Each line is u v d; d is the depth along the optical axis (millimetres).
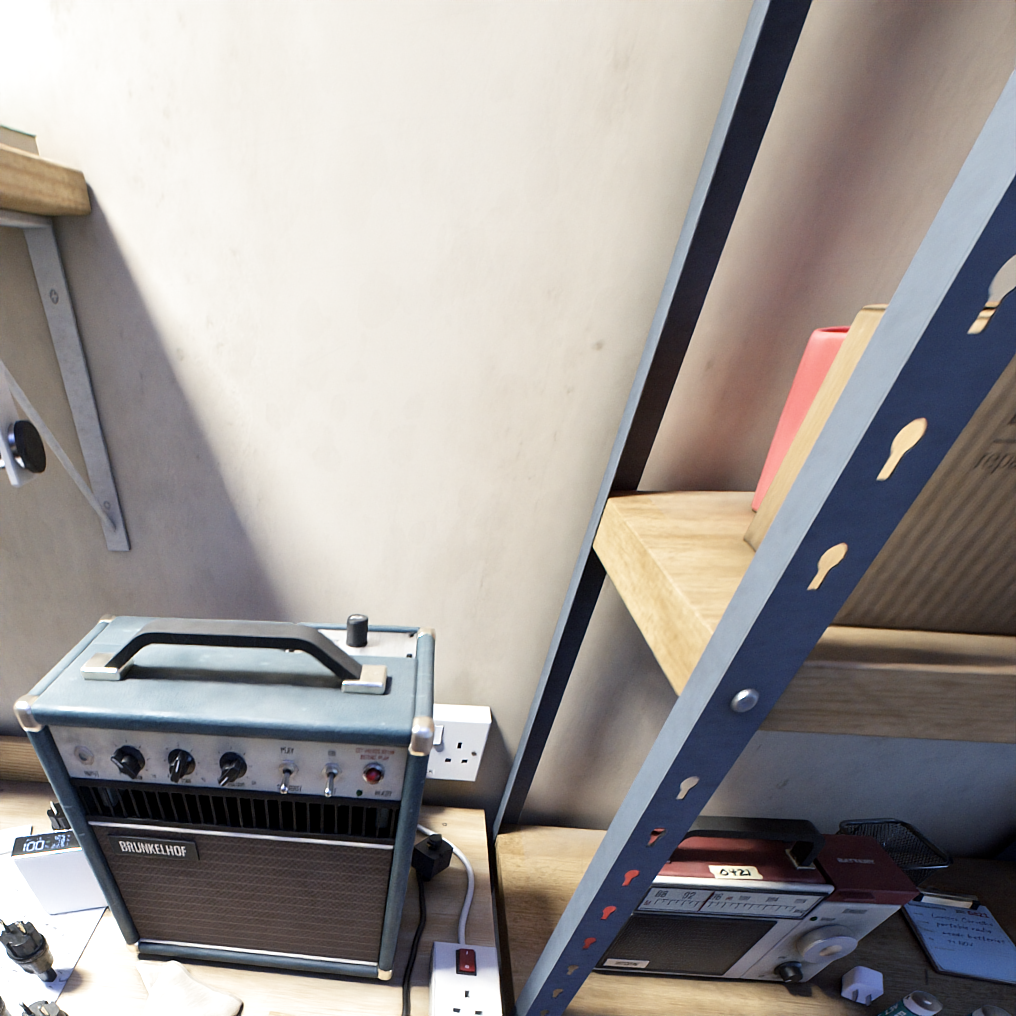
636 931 556
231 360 477
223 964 613
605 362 447
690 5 330
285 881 495
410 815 405
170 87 377
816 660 269
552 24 340
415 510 541
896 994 595
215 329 464
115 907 548
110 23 361
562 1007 526
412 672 402
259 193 406
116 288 454
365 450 511
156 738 397
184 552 599
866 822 631
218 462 534
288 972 604
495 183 388
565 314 430
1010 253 169
